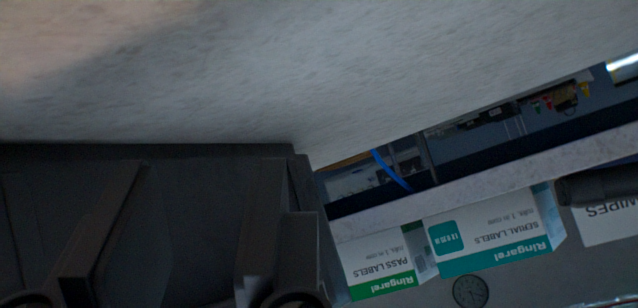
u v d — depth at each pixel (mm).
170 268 146
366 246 751
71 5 117
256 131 273
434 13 187
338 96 255
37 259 174
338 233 590
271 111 245
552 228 691
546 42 273
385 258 740
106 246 110
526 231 661
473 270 690
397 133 409
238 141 282
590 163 484
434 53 233
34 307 102
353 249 760
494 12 204
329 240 315
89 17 123
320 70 210
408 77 259
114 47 141
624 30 300
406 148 6126
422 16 186
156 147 239
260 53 175
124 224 115
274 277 104
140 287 123
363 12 167
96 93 167
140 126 210
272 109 243
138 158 229
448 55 243
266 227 111
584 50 319
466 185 531
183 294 218
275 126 275
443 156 5946
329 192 6524
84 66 147
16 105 158
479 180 525
